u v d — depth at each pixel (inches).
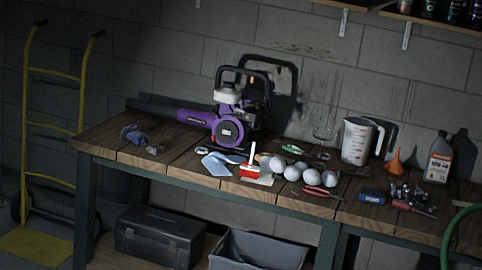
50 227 139.81
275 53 118.94
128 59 128.99
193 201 133.12
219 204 131.35
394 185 104.63
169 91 128.00
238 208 130.21
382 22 111.15
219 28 121.07
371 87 114.94
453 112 111.37
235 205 130.24
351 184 104.63
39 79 137.32
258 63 120.52
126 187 137.52
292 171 101.28
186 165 102.42
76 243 113.09
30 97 139.39
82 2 128.85
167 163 102.07
